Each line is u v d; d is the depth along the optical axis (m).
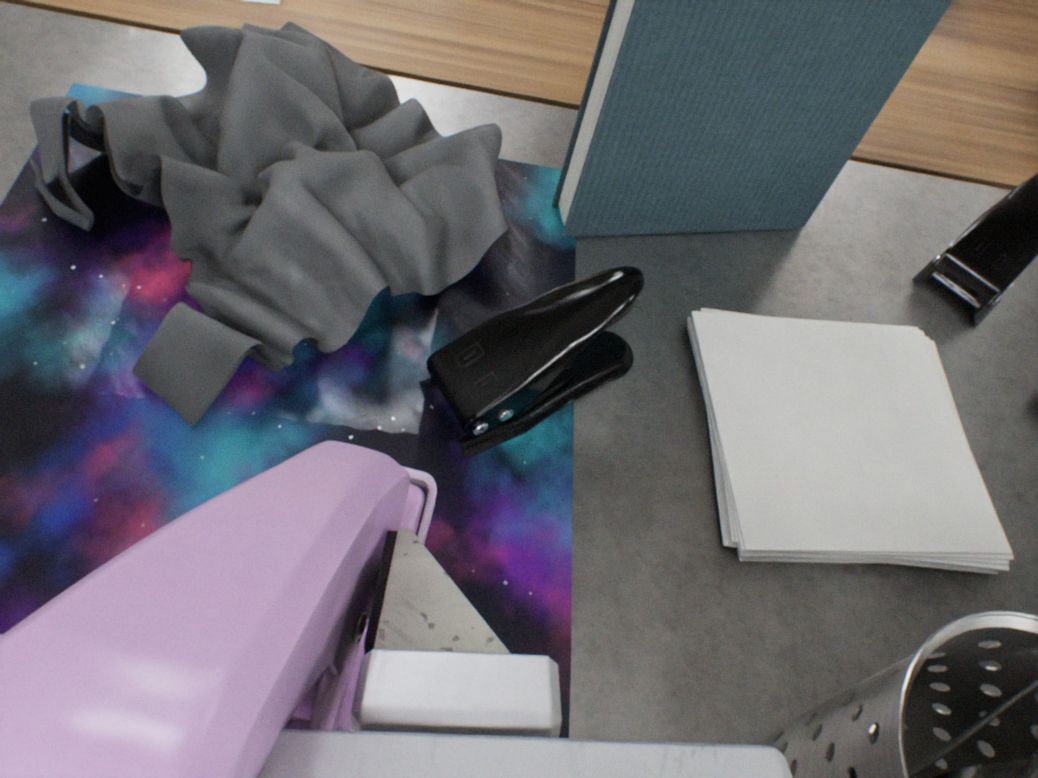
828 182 0.530
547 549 0.392
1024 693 0.268
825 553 0.410
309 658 0.098
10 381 0.388
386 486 0.134
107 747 0.066
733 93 0.444
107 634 0.076
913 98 0.684
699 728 0.358
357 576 0.126
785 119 0.470
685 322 0.493
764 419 0.446
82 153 0.479
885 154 0.631
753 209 0.532
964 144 0.659
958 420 0.473
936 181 0.623
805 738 0.307
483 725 0.100
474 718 0.100
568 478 0.416
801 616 0.398
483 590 0.375
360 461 0.135
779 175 0.510
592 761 0.090
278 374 0.419
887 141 0.642
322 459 0.130
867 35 0.431
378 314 0.453
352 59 0.576
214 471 0.382
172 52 0.545
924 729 0.345
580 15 0.663
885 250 0.566
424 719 0.100
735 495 0.415
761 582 0.404
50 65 0.517
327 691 0.134
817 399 0.461
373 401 0.420
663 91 0.432
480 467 0.410
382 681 0.103
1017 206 0.529
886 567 0.422
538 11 0.654
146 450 0.381
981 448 0.480
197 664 0.075
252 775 0.080
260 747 0.080
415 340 0.447
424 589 0.125
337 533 0.107
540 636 0.367
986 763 0.325
